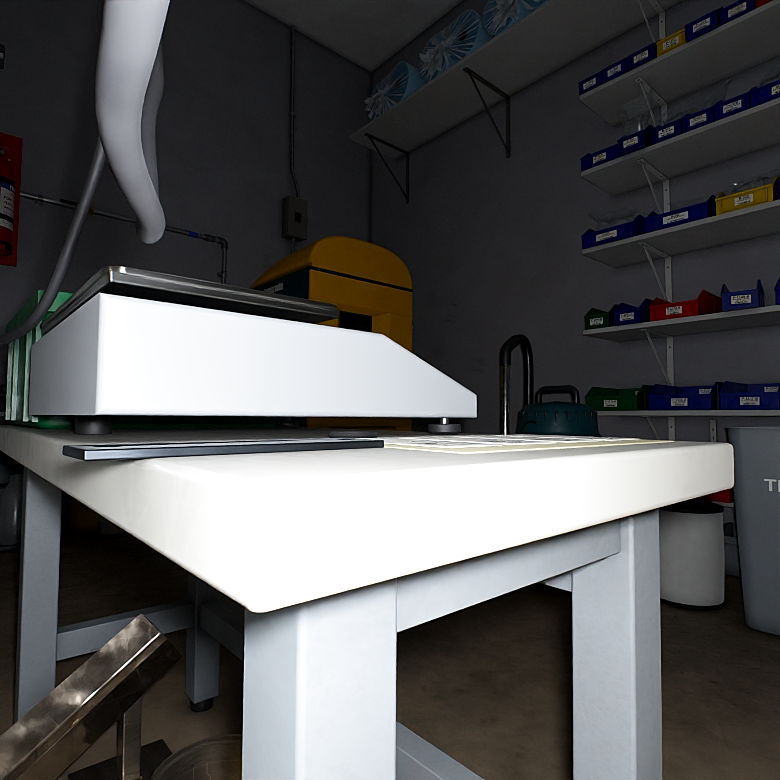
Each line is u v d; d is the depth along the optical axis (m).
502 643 1.182
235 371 0.351
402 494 0.153
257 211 3.151
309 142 3.415
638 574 0.342
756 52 1.881
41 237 2.414
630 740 0.334
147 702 0.925
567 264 2.526
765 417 1.891
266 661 0.191
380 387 0.435
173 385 0.324
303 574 0.130
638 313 1.950
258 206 3.156
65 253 0.341
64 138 2.488
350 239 2.584
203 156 2.939
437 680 1.013
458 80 2.697
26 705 0.731
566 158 2.551
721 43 1.839
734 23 1.748
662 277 2.186
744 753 0.793
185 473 0.159
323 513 0.135
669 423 2.139
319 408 0.394
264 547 0.124
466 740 0.824
